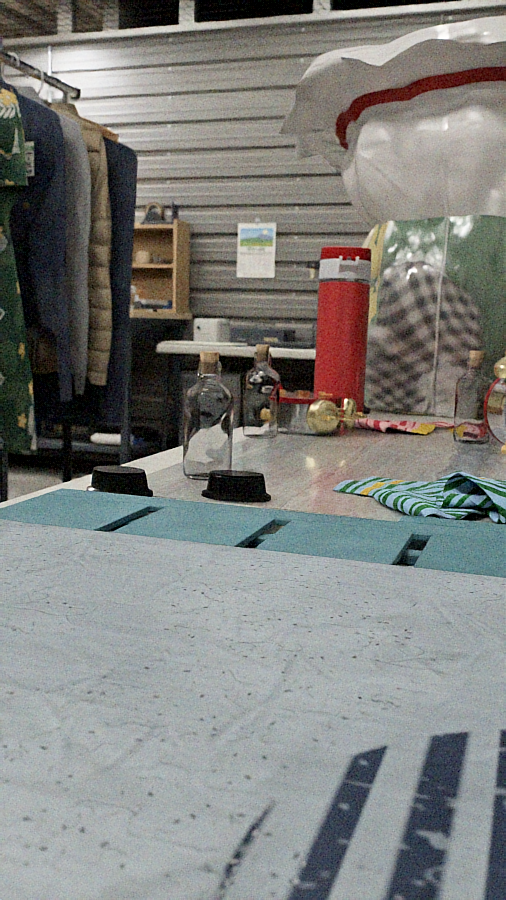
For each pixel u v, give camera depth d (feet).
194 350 14.247
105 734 0.778
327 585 1.242
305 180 15.434
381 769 0.731
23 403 7.734
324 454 2.788
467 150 3.710
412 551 1.564
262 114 15.464
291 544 1.526
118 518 1.687
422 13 14.395
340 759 0.746
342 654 0.984
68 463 9.994
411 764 0.741
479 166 3.714
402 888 0.578
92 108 16.480
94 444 15.131
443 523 1.720
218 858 0.604
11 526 1.553
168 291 16.320
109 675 0.907
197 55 15.700
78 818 0.647
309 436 3.219
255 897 0.564
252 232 15.771
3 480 10.822
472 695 0.884
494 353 3.912
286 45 15.164
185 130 15.955
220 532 1.597
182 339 16.312
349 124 4.232
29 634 1.016
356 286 3.584
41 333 8.727
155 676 0.908
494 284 3.859
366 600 1.178
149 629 1.045
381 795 0.691
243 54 15.433
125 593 1.178
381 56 3.622
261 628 1.060
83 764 0.725
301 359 14.006
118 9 16.275
